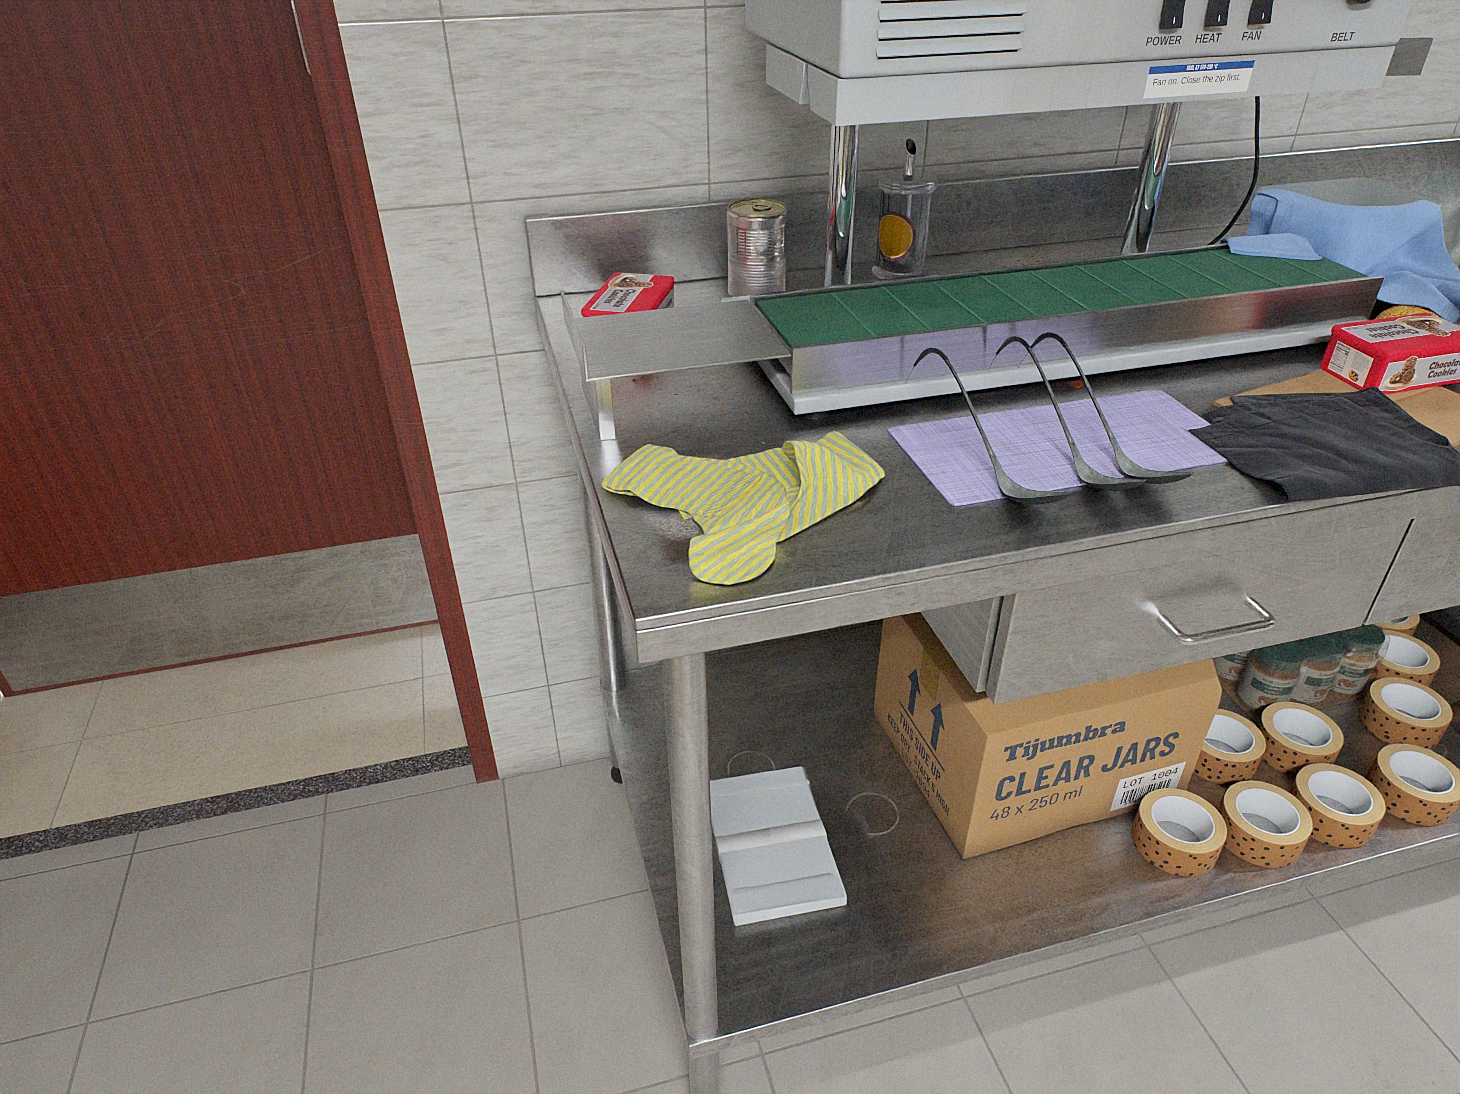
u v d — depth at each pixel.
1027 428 0.965
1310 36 0.892
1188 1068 1.329
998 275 1.110
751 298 1.053
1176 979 1.435
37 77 1.399
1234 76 0.899
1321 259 1.146
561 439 1.413
